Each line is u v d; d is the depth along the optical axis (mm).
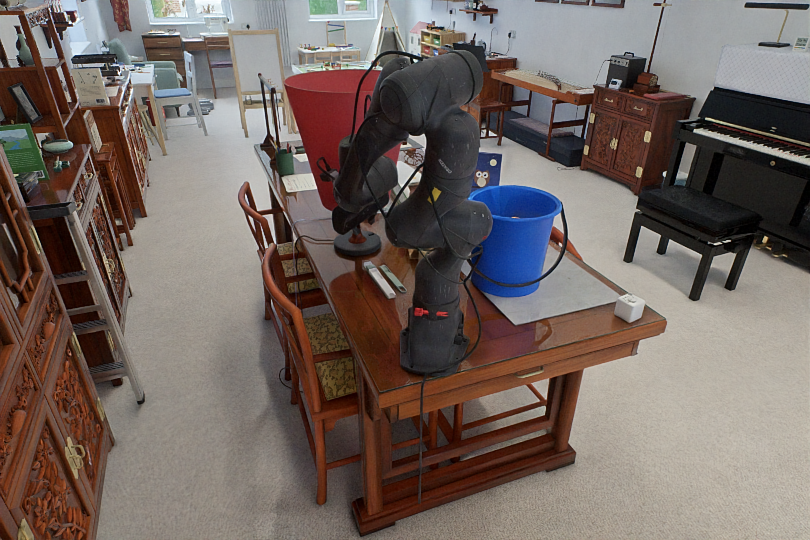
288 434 2223
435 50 7625
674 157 3856
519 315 1508
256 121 6856
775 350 2715
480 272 1545
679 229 3116
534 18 6012
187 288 3250
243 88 6023
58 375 1702
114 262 2863
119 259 2996
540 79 5667
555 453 2036
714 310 3028
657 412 2334
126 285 3055
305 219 2079
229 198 4538
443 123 1007
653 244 3754
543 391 2446
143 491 1991
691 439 2203
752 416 2318
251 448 2160
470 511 1908
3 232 1676
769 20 3685
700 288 3071
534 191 1632
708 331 2854
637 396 2420
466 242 1226
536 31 6017
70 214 1764
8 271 1734
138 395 2320
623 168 4656
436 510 1911
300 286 2367
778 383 2502
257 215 2176
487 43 7010
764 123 3397
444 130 1004
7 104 2831
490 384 1414
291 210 2199
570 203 4421
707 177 3906
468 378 1320
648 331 1493
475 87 1035
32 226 1708
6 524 1195
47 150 2584
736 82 3542
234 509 1920
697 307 3055
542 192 1615
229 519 1886
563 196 4559
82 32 6001
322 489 1904
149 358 2665
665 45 4472
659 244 3607
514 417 2304
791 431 2247
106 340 2365
